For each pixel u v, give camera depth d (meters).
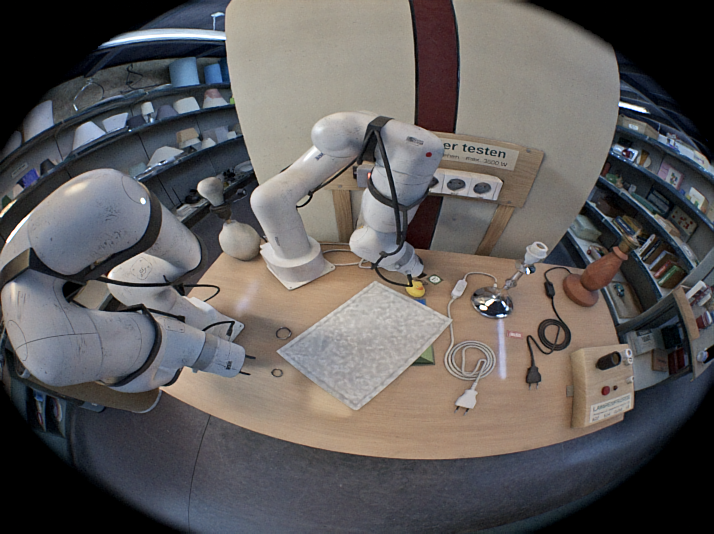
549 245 0.546
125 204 0.095
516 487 0.351
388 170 0.229
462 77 0.236
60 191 0.052
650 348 0.574
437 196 0.508
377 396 0.336
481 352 0.384
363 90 0.305
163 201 2.151
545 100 0.216
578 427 0.185
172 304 0.291
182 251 0.196
